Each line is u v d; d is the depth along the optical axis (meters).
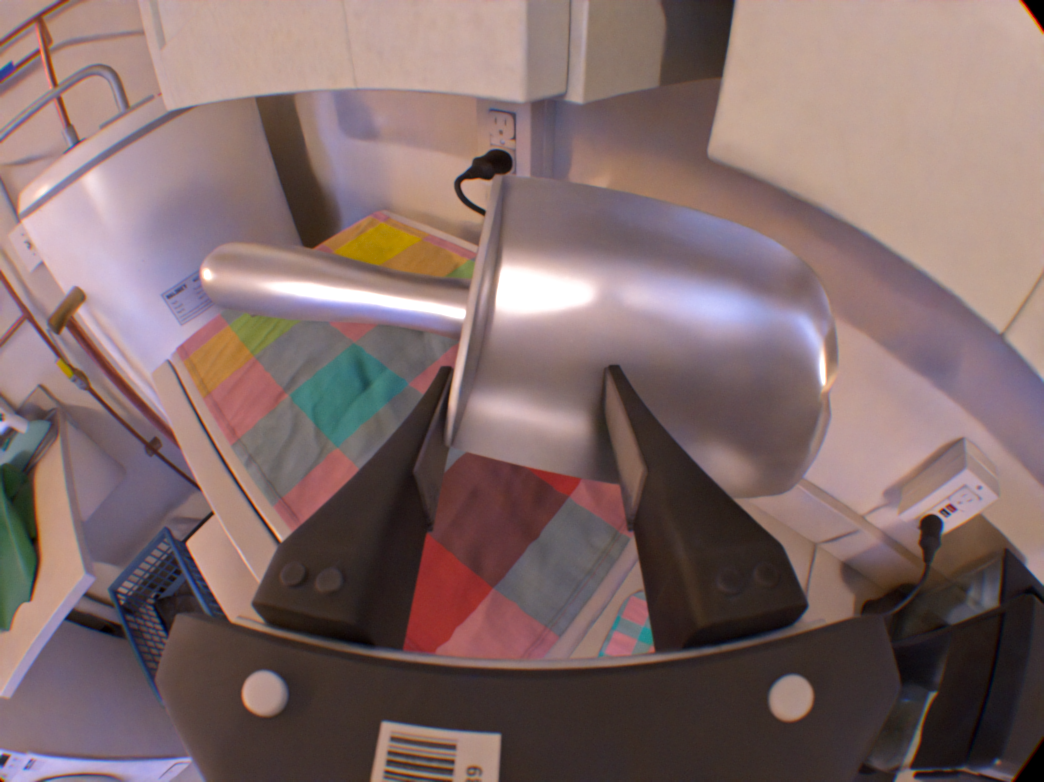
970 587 0.270
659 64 0.087
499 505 0.247
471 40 0.058
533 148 0.363
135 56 0.433
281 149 0.777
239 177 0.489
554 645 0.194
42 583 0.368
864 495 0.373
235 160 0.469
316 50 0.082
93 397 0.751
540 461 0.102
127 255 0.385
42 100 0.180
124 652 0.877
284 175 0.854
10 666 0.218
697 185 0.319
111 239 0.354
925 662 0.227
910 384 0.266
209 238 0.477
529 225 0.113
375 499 0.068
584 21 0.058
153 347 0.502
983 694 0.092
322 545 0.058
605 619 0.428
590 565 0.222
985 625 0.141
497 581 0.217
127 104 0.300
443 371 0.115
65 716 0.364
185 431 0.283
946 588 0.293
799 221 0.273
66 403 0.674
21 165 0.329
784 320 0.120
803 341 0.122
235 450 0.270
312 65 0.087
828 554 0.443
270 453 0.269
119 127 0.280
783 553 0.052
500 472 0.261
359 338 0.339
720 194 0.310
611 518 0.239
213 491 0.250
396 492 0.070
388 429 0.282
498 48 0.057
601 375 0.125
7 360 0.469
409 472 0.076
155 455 1.008
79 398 0.709
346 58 0.079
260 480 0.255
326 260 0.101
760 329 0.121
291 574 0.052
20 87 0.217
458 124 0.444
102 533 0.877
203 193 0.435
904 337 0.251
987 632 0.133
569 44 0.064
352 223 0.785
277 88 0.105
